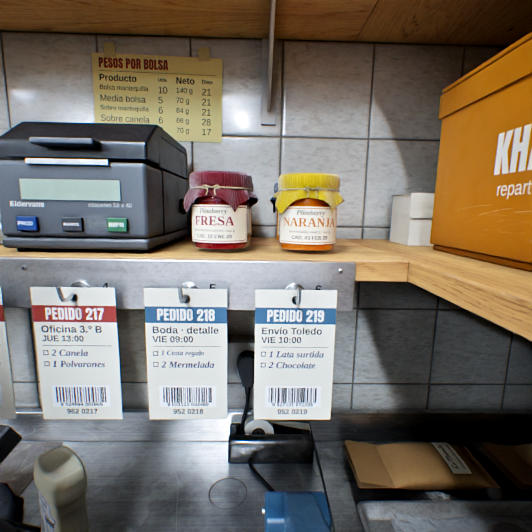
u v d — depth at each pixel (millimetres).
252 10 472
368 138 586
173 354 334
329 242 378
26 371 641
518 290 218
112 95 562
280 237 391
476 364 659
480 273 278
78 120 568
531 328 190
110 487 543
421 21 492
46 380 335
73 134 352
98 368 334
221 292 324
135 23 511
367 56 562
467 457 595
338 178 372
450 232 399
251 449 592
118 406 342
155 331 329
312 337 334
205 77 560
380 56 562
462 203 376
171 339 331
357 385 662
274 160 587
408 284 630
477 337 650
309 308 329
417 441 665
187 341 332
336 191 373
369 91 572
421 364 658
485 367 661
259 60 559
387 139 587
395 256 380
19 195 342
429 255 389
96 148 342
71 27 526
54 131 357
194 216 376
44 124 370
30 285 334
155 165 388
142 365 644
